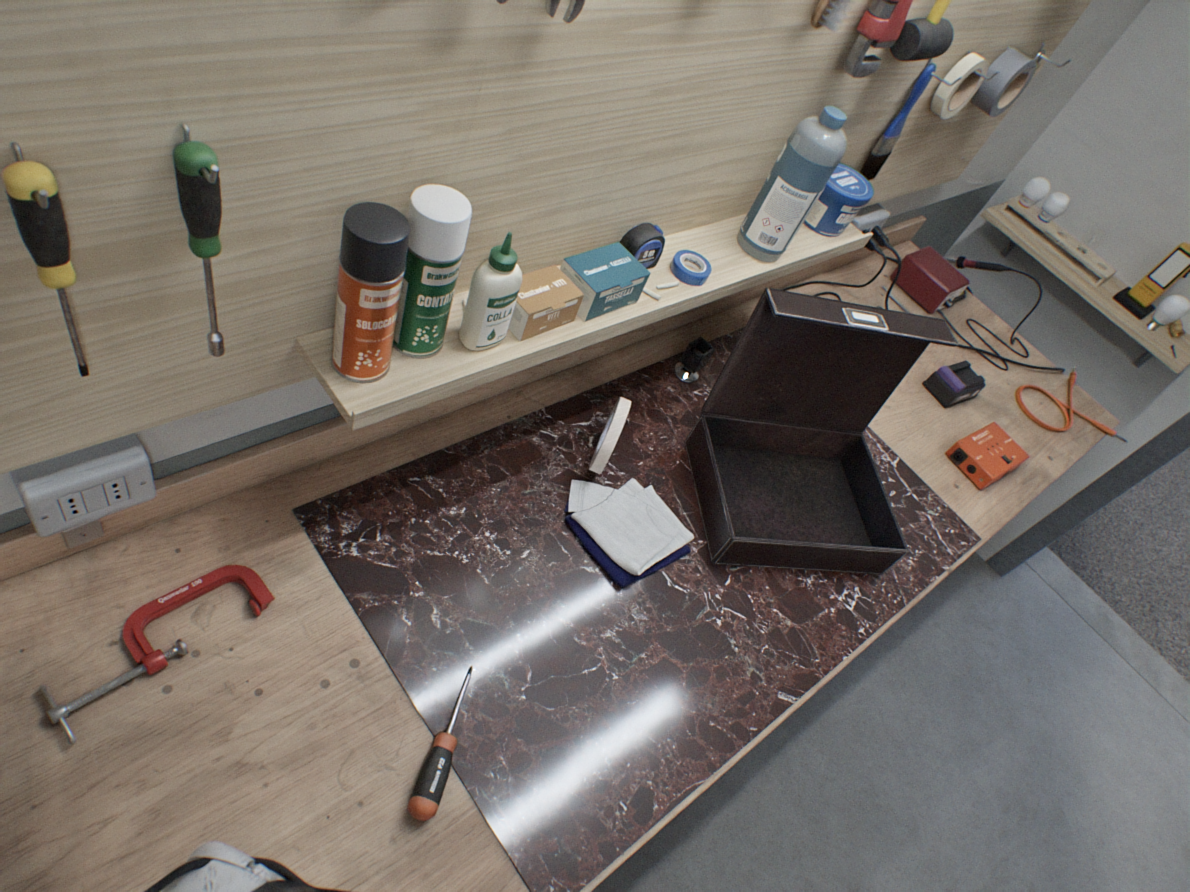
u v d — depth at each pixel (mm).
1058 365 2369
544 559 1171
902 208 1946
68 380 758
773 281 1728
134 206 667
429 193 815
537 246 1067
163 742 882
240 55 626
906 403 1673
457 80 776
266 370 920
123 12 553
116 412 826
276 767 901
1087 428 1822
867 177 1507
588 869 933
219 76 629
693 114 1060
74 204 634
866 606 1302
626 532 1224
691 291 1190
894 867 2007
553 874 918
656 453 1368
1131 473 2323
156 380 827
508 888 898
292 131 706
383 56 706
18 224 593
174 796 855
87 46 555
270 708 937
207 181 652
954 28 1333
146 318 760
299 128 708
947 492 1540
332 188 781
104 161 623
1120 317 2030
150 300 748
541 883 909
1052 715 2456
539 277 1028
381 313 822
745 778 2031
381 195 827
